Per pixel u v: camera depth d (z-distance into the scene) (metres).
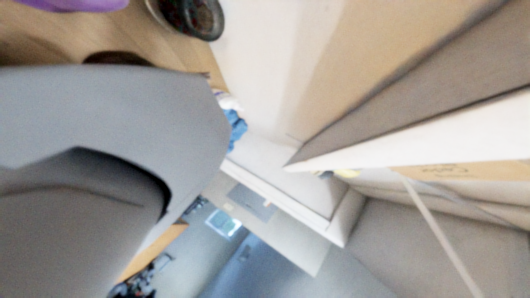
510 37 0.057
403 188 0.380
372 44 0.135
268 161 0.675
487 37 0.071
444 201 0.296
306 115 0.314
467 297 0.235
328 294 1.064
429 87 0.080
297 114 0.331
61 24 0.136
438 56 0.104
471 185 0.233
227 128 0.103
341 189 0.623
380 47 0.134
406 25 0.113
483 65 0.058
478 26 0.088
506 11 0.075
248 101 0.417
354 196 0.593
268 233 1.433
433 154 0.071
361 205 0.576
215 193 1.606
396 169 0.186
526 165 0.099
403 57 0.131
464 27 0.099
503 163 0.105
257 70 0.265
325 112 0.268
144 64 0.196
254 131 0.717
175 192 0.059
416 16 0.106
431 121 0.058
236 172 0.631
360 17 0.123
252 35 0.200
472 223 0.294
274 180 0.630
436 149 0.068
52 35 0.137
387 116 0.097
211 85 0.348
